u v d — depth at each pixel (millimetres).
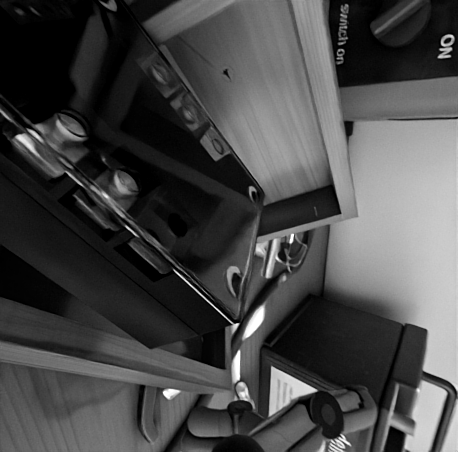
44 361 95
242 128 181
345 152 161
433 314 454
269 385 379
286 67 151
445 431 368
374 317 436
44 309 107
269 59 148
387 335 397
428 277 444
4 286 97
